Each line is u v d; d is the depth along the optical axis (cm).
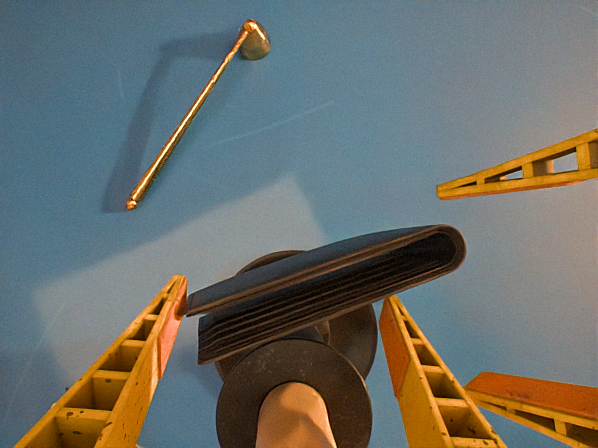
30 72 45.0
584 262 44.3
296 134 44.9
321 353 20.2
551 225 44.6
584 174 10.9
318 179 44.6
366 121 45.2
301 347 20.2
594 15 46.5
